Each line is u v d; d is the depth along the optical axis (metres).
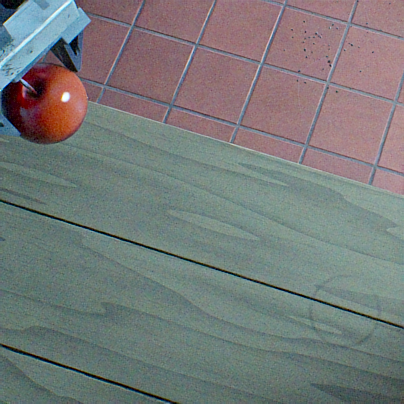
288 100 1.815
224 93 1.819
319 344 0.784
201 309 0.794
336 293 0.802
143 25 1.878
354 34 1.878
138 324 0.788
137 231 0.822
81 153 0.851
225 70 1.840
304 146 1.778
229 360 0.777
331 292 0.802
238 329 0.788
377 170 1.759
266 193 0.838
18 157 0.848
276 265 0.811
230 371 0.774
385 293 0.803
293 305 0.797
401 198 0.839
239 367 0.775
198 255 0.814
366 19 1.893
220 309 0.795
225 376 0.772
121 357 0.777
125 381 0.769
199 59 1.849
